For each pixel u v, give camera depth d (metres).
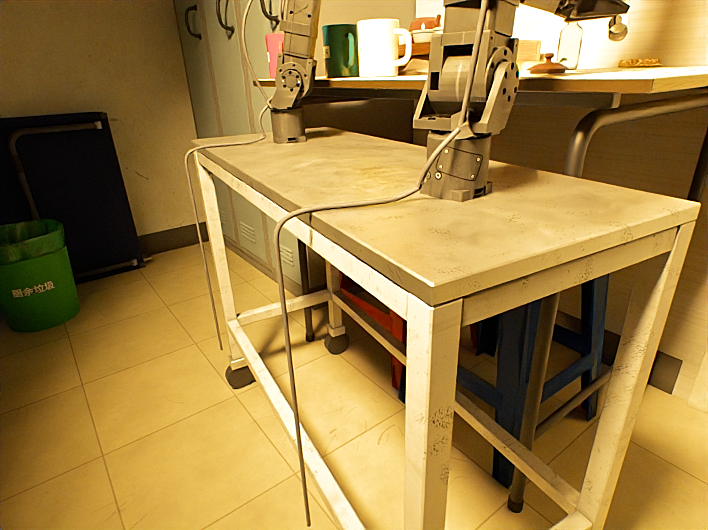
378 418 1.016
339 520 0.573
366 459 0.910
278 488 0.853
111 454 0.943
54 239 1.369
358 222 0.375
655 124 0.932
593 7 0.666
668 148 0.925
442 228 0.355
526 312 0.725
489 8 0.375
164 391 1.126
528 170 0.537
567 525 0.556
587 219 0.364
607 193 0.433
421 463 0.329
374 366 1.193
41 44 1.538
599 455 0.525
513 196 0.434
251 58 1.330
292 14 0.719
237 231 1.842
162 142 1.871
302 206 0.427
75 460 0.931
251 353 0.918
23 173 1.500
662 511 0.785
